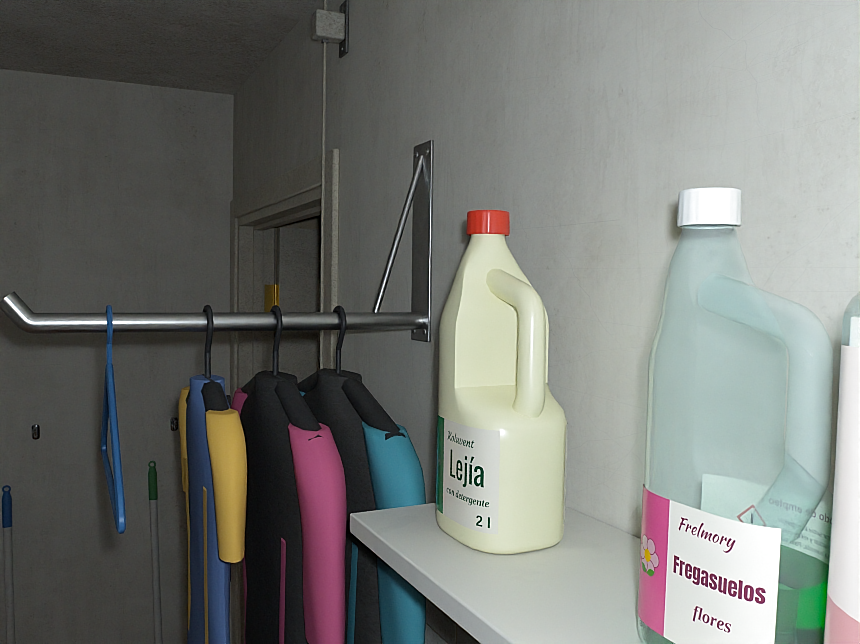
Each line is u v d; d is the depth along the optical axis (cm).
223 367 232.4
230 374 229.1
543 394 62.6
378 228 123.5
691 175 61.6
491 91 90.5
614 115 70.2
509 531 61.9
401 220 106.0
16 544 208.5
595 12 72.5
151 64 197.4
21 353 206.8
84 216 212.3
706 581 40.7
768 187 54.7
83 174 211.6
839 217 49.5
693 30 61.1
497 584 56.3
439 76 103.0
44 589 212.3
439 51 102.9
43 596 212.2
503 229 68.0
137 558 223.6
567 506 77.5
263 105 194.5
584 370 74.8
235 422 84.6
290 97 171.1
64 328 86.7
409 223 112.4
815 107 51.0
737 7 56.9
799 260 52.4
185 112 223.2
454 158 99.3
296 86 166.6
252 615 104.9
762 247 55.3
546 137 80.3
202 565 91.1
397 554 63.2
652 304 66.0
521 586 55.9
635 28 67.4
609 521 71.5
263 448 94.0
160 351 223.7
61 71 203.5
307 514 79.7
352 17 134.0
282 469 88.0
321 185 148.8
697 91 60.8
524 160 84.2
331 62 144.6
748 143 56.3
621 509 69.9
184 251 225.3
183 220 224.7
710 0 59.3
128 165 216.8
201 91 224.9
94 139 212.3
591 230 73.6
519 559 61.6
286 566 88.4
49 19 162.9
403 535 67.4
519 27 84.7
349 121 135.7
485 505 62.1
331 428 97.1
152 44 180.8
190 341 227.5
